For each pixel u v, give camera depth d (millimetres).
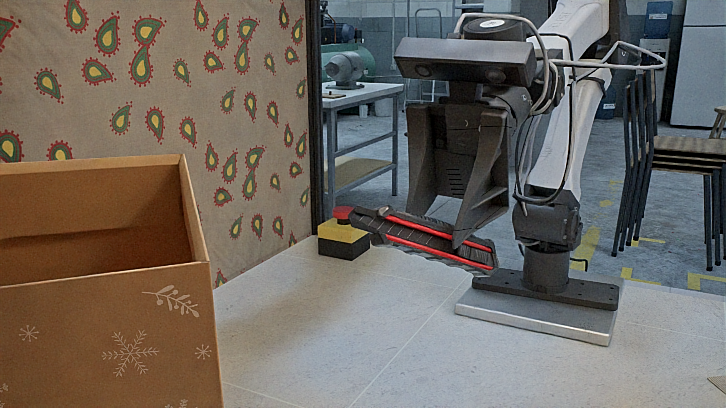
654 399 658
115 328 230
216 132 894
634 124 2871
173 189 438
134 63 746
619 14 802
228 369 718
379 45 8746
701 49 6444
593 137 6239
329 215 3401
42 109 647
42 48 638
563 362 730
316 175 1131
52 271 432
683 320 831
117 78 727
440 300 894
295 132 1078
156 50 774
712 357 739
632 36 7269
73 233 429
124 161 425
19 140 628
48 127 655
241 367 722
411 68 566
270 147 1017
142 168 428
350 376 703
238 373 709
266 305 880
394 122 4014
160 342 237
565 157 826
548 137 848
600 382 689
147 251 448
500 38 586
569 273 945
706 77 6488
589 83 843
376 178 4629
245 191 972
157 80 782
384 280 964
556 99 667
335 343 775
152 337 235
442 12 8219
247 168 969
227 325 822
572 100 725
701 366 720
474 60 525
